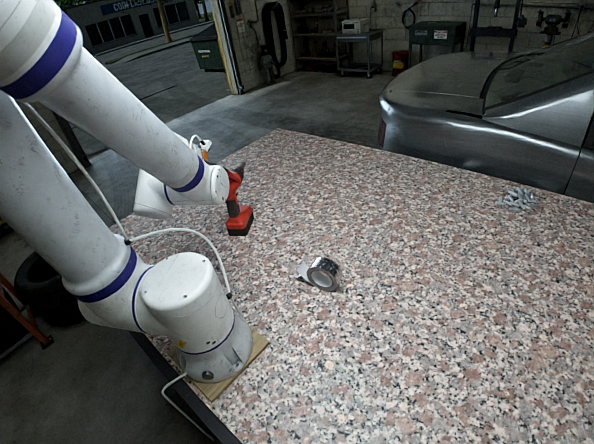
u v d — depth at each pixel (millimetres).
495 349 692
